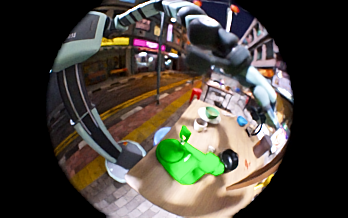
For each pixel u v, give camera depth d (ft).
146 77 16.936
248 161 0.524
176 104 6.809
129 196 1.041
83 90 0.681
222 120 1.484
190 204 0.273
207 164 0.325
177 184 0.506
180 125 1.298
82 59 0.344
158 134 2.196
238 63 0.183
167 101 7.130
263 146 0.414
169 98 7.744
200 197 0.333
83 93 0.693
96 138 1.028
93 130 0.968
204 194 0.357
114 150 1.626
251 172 0.321
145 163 0.691
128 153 2.039
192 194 0.385
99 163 1.711
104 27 0.317
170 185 0.495
